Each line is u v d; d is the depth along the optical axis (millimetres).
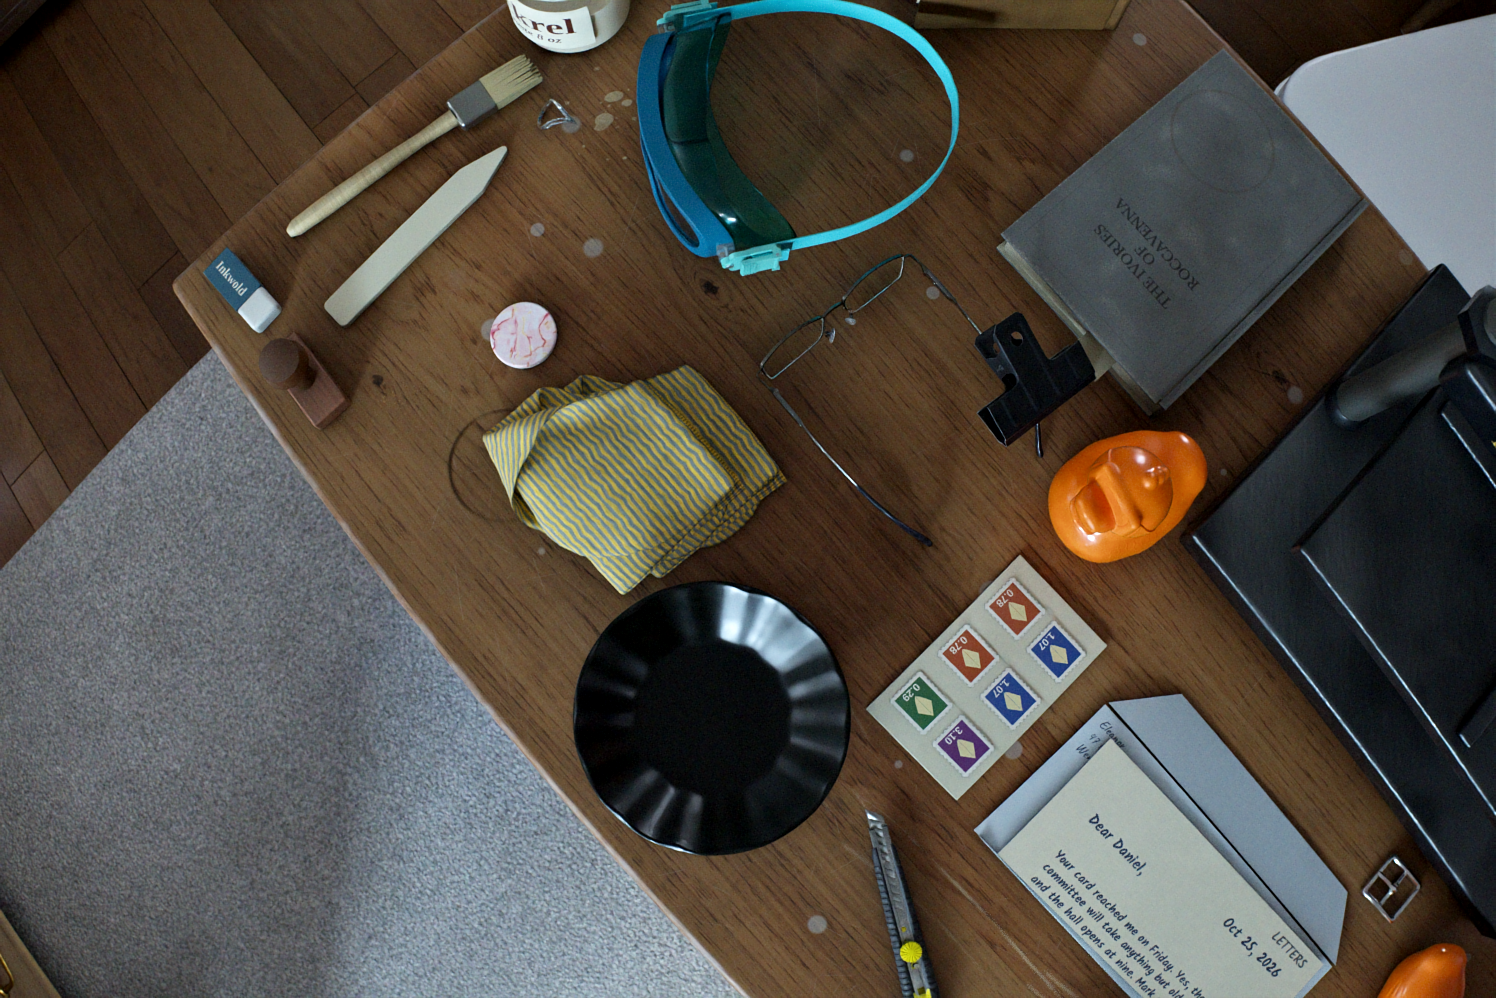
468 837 1468
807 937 692
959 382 740
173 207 1590
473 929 1451
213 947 1439
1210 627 720
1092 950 684
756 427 735
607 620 718
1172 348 714
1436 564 594
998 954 691
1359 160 1150
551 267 748
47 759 1470
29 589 1504
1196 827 695
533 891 1459
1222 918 685
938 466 733
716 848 667
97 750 1474
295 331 742
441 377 738
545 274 748
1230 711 712
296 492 1528
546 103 757
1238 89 741
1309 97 1160
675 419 715
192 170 1599
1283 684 715
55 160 1603
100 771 1470
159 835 1460
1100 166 731
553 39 739
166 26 1635
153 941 1437
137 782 1469
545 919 1454
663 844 666
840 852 700
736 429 722
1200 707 713
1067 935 693
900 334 744
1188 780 701
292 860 1459
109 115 1613
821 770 678
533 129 762
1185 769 702
